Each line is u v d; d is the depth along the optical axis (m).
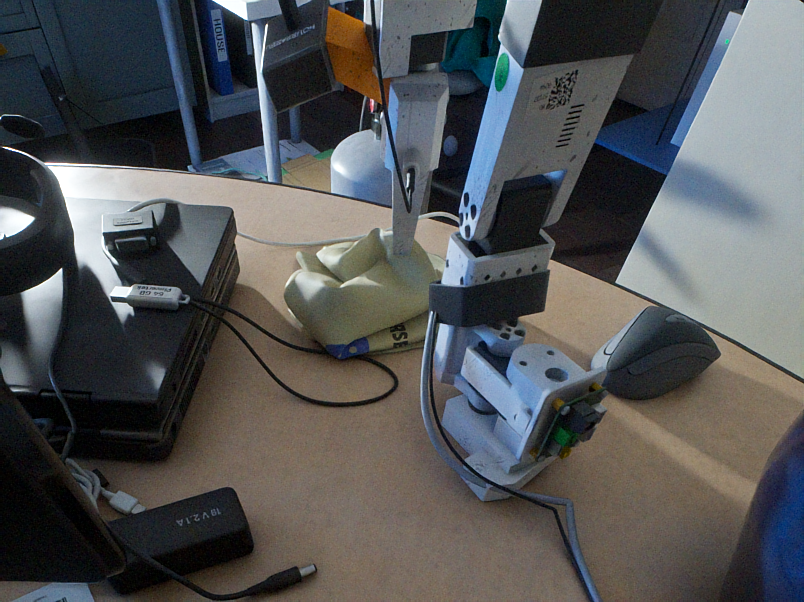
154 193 0.551
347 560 0.307
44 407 0.318
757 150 0.626
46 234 0.352
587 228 1.983
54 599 0.293
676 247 0.741
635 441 0.356
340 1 1.145
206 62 2.464
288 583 0.293
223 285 0.424
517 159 0.235
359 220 0.519
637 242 0.782
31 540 0.174
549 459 0.338
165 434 0.337
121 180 0.566
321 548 0.312
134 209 0.421
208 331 0.398
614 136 1.839
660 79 2.403
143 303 0.352
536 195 0.255
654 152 1.768
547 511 0.325
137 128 2.490
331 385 0.389
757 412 0.370
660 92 2.425
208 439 0.361
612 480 0.338
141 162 2.238
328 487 0.337
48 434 0.296
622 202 2.080
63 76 2.064
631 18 0.199
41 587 0.300
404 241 0.382
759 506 0.218
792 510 0.195
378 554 0.309
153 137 2.439
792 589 0.198
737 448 0.352
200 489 0.337
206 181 0.565
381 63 0.297
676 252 0.744
